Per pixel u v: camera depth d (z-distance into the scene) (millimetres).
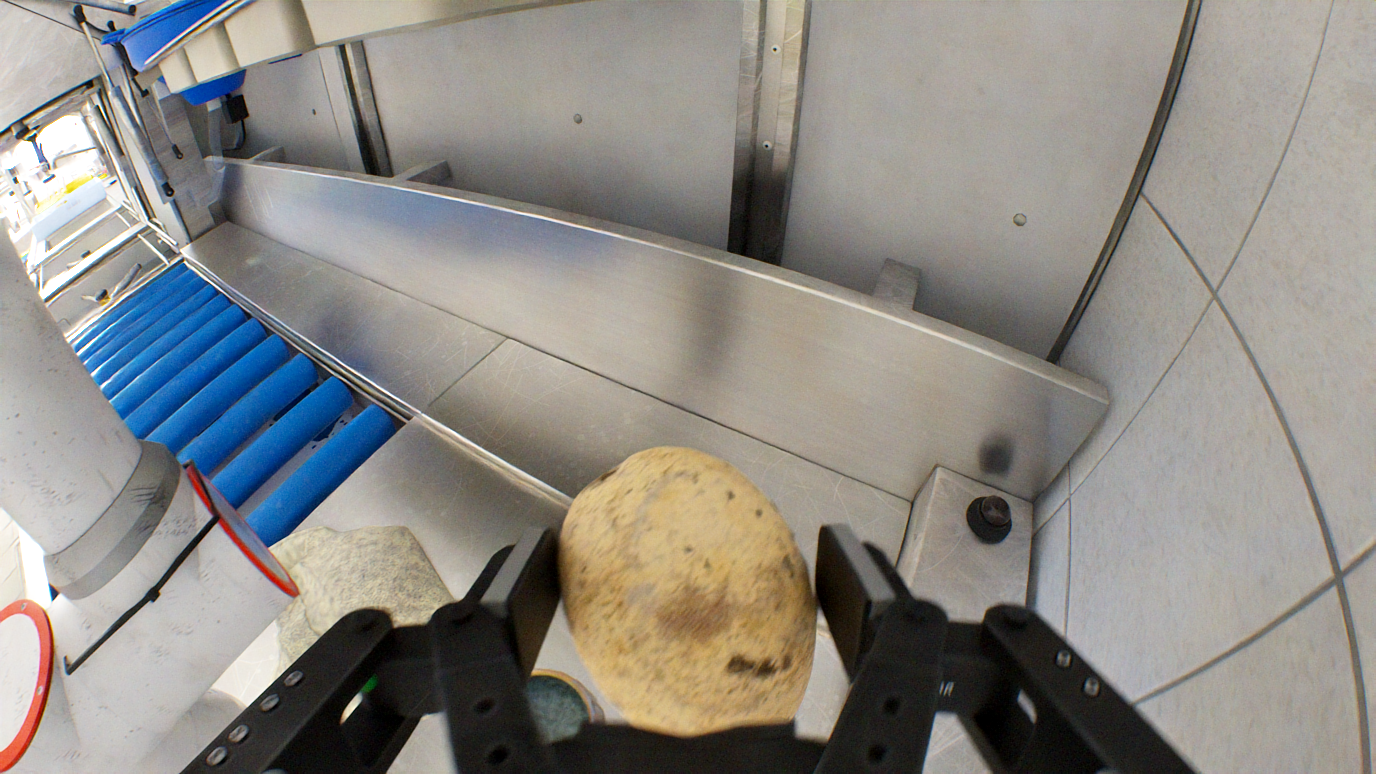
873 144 436
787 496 464
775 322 415
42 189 3818
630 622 106
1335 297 93
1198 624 137
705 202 577
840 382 417
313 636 331
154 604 184
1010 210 399
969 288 469
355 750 70
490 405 552
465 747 51
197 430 585
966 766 236
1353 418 78
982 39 321
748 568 109
